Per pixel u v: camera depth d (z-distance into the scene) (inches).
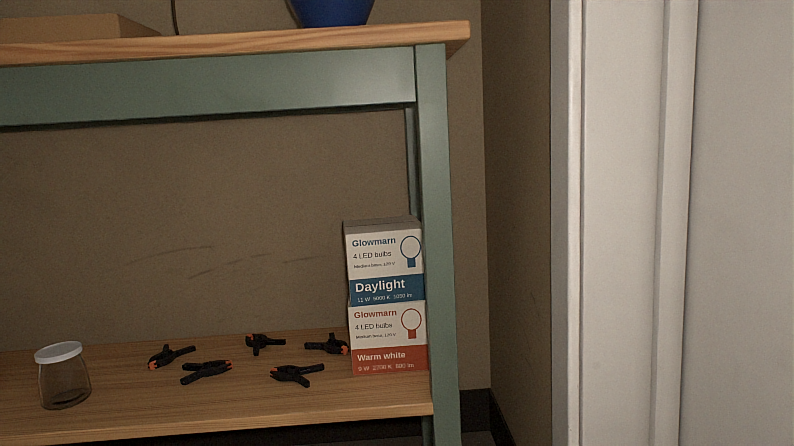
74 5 37.84
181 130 39.71
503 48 33.02
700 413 21.73
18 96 25.83
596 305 22.58
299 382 31.83
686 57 20.32
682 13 20.01
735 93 18.38
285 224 41.33
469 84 39.86
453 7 38.79
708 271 20.54
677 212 21.45
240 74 26.01
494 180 37.95
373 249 31.62
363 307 32.35
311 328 43.00
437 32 25.15
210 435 44.17
